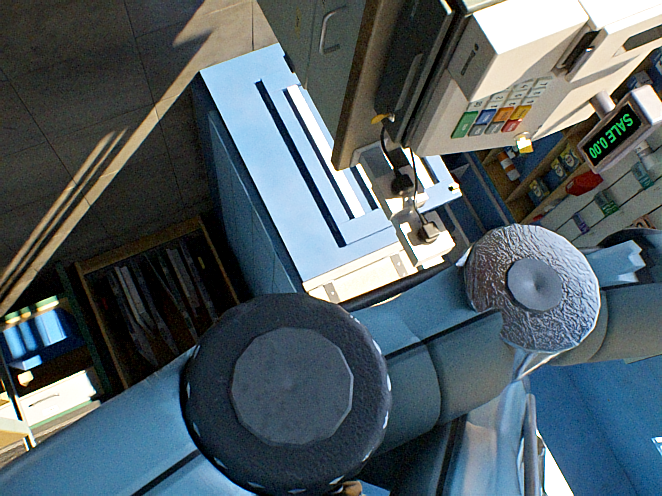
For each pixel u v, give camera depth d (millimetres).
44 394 3208
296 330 75
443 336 81
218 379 72
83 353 3702
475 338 81
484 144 1077
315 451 71
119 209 3195
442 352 80
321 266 2260
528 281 86
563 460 4075
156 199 3276
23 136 2338
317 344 75
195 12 2147
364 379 75
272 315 76
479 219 4449
